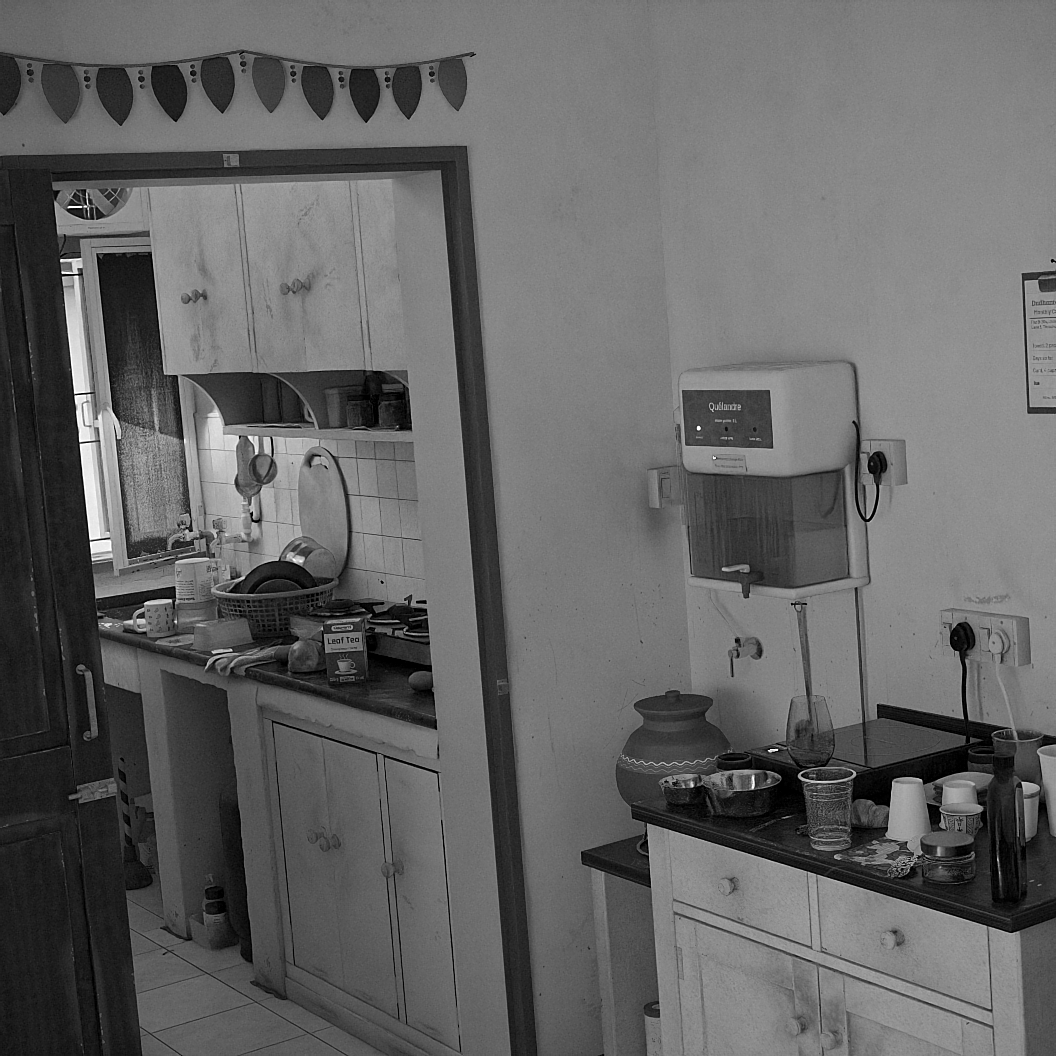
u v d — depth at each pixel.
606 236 4.136
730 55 3.961
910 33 3.547
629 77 4.146
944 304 3.564
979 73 3.425
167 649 5.410
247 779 5.075
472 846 4.167
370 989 4.671
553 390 4.081
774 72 3.860
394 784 4.434
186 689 5.551
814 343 3.866
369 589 5.522
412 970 4.481
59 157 3.428
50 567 3.338
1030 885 2.878
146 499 6.180
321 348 4.584
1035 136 3.340
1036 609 3.477
